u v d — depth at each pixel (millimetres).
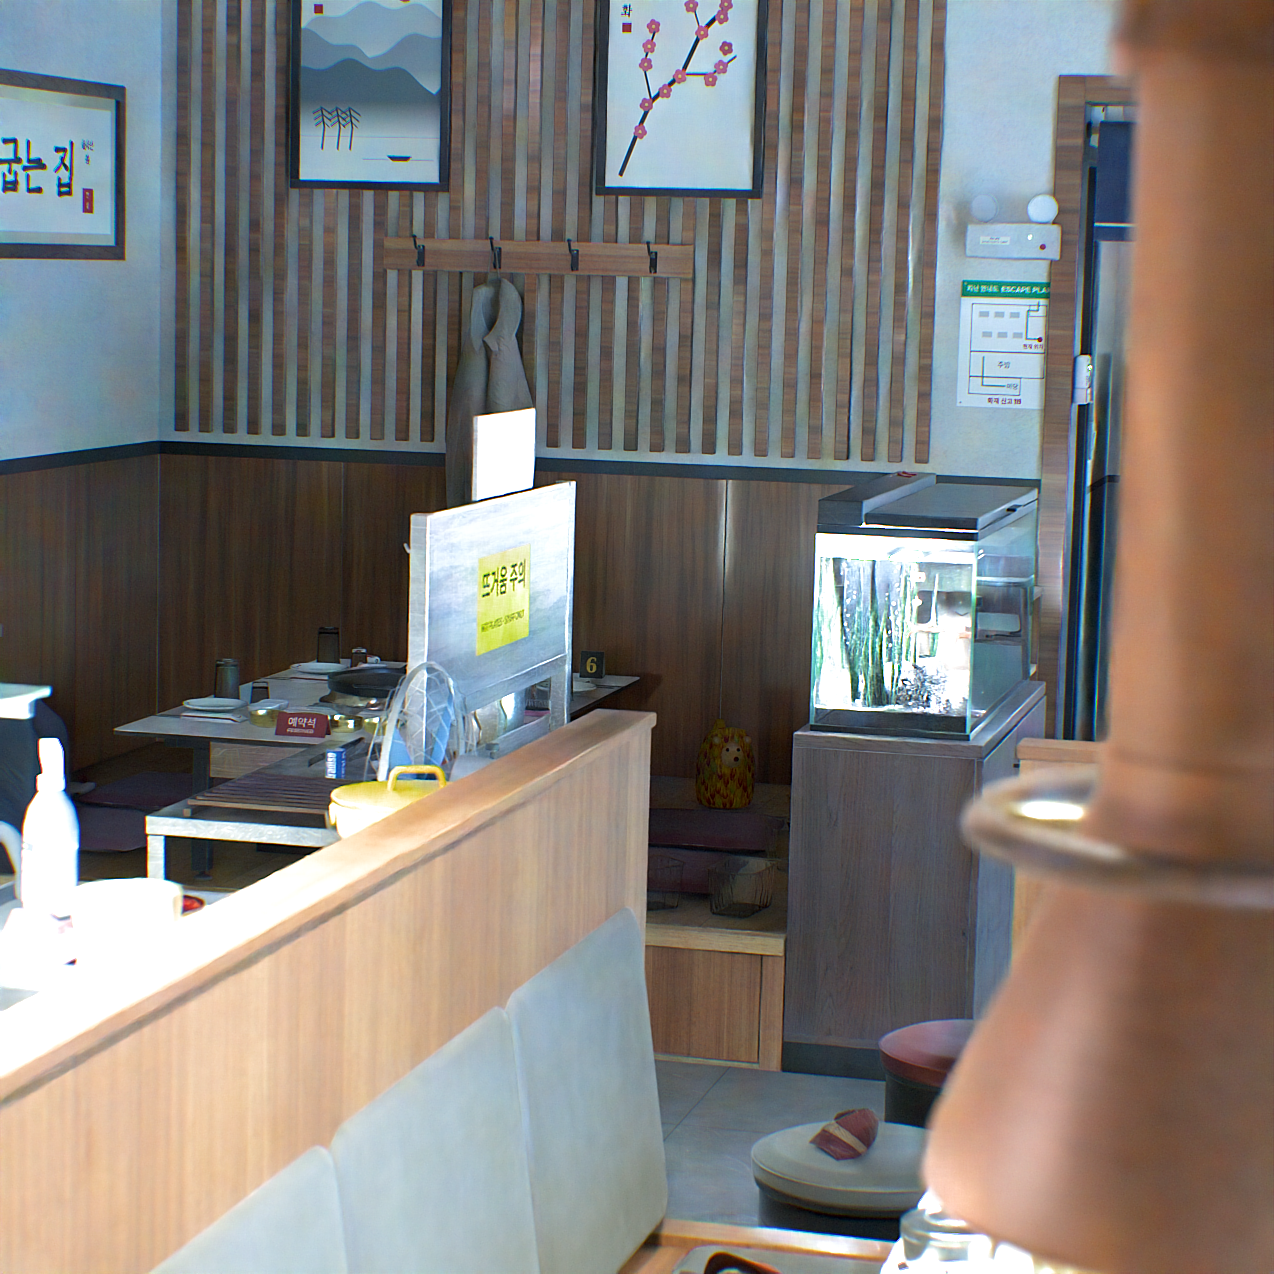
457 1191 3343
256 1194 2830
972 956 6651
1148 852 1066
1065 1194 1042
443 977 3355
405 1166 3185
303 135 8805
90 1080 2464
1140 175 1071
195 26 8886
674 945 6800
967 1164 1081
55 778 4151
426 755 4397
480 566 5040
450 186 8722
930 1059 5149
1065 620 8546
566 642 5568
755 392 8600
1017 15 8303
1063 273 8334
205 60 8861
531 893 3674
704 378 8603
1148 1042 1043
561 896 3805
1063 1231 1040
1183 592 1057
